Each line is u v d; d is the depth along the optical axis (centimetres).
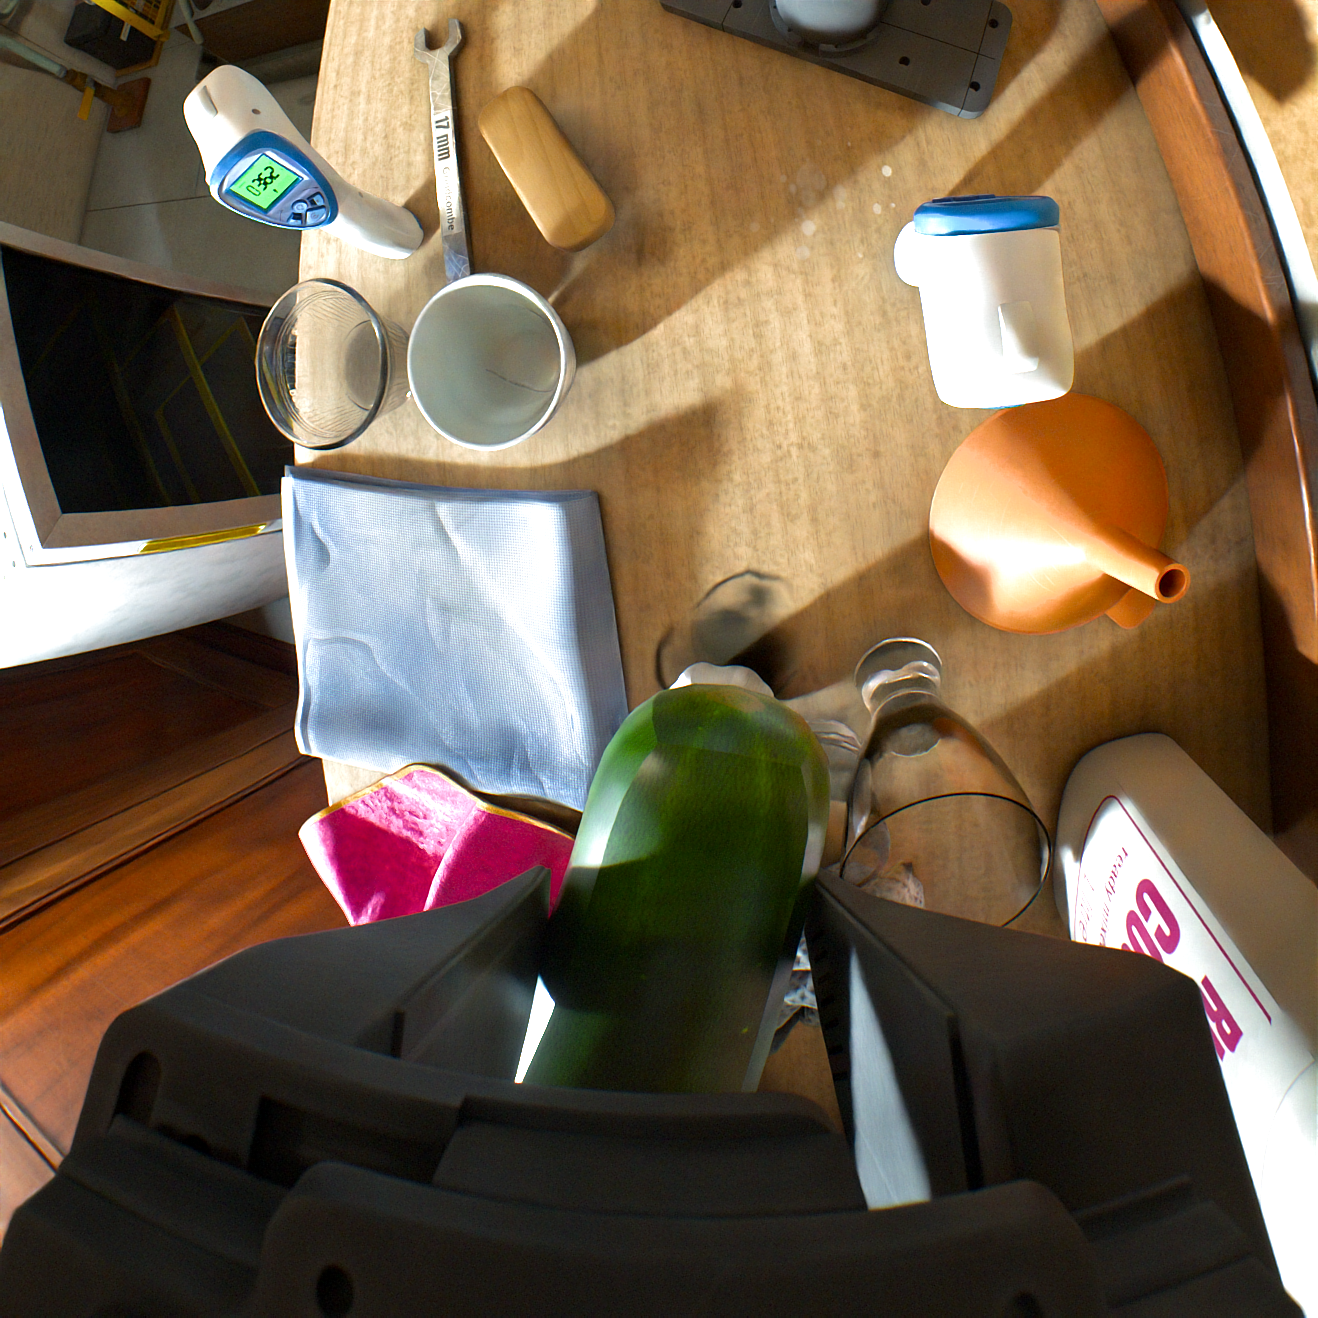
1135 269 24.8
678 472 26.5
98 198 168.4
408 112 40.0
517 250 33.9
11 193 141.8
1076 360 23.8
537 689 21.6
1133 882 6.9
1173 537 18.2
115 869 24.6
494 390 28.6
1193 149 23.5
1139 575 11.7
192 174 160.9
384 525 27.3
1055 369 13.6
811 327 28.2
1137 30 27.3
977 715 16.9
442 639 23.8
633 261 32.0
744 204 32.0
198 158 163.1
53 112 163.9
